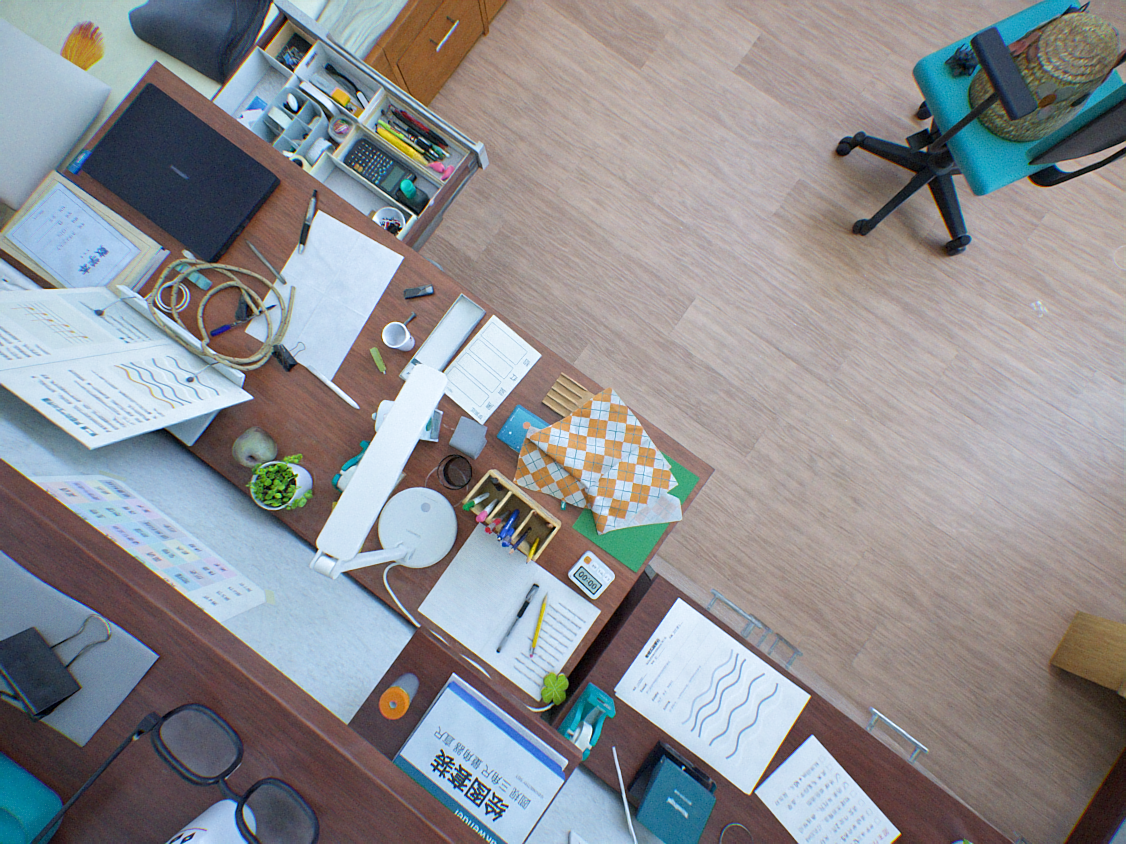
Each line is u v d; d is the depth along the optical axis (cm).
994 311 172.0
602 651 91.0
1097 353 170.3
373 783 31.7
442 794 58.2
